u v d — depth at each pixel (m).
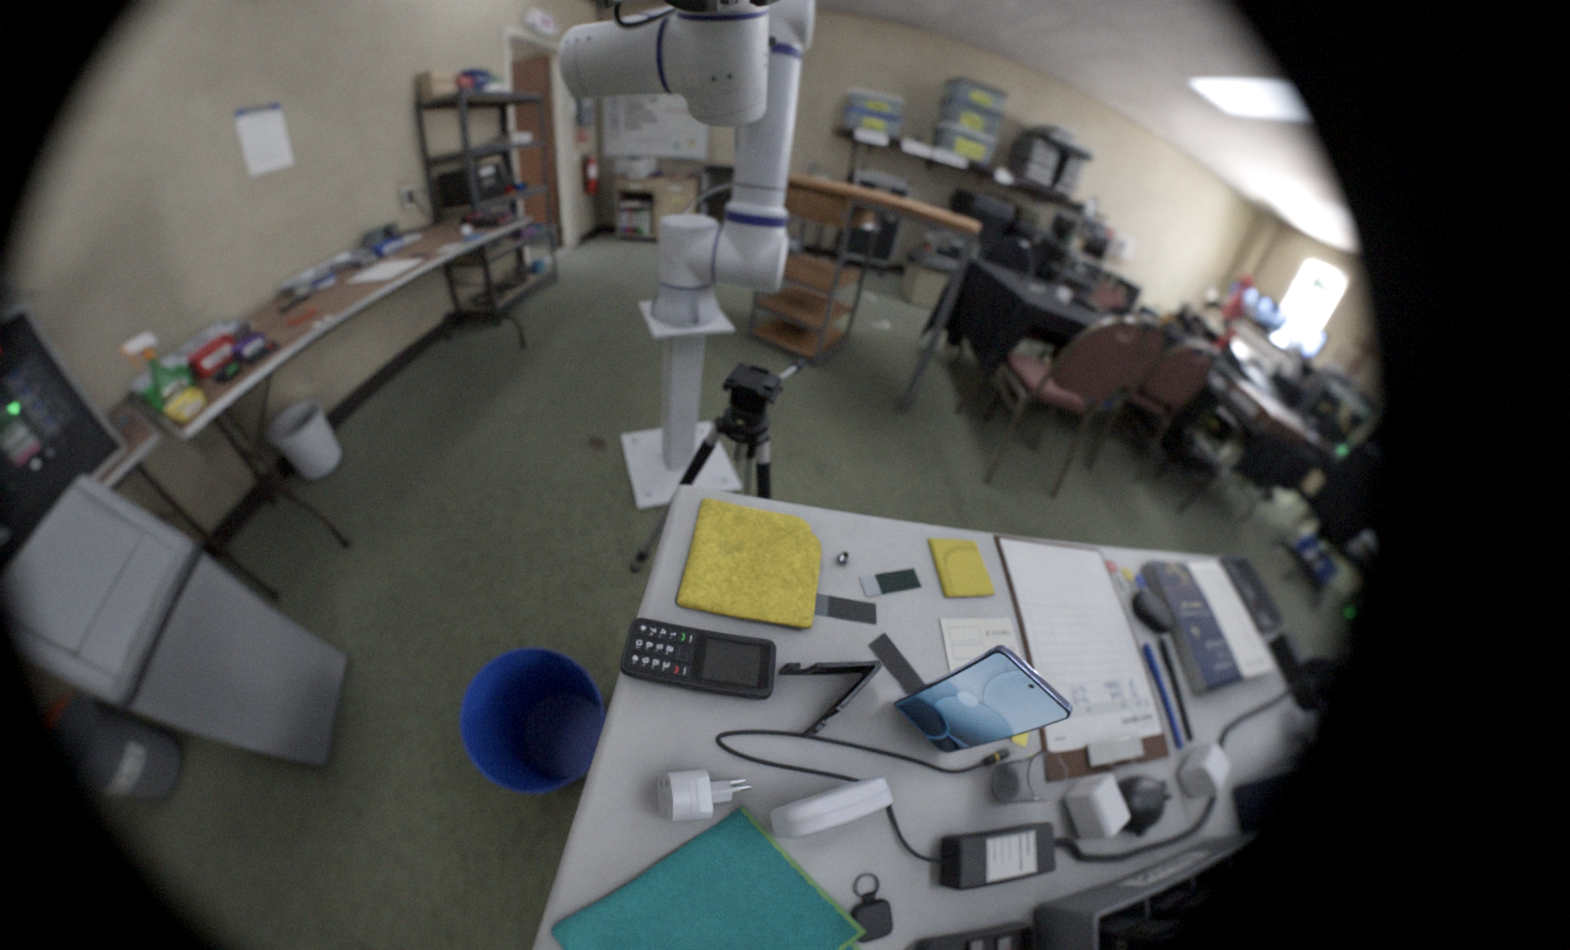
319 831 0.454
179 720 0.269
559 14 2.213
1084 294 2.662
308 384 1.392
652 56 0.314
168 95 0.386
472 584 1.090
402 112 1.414
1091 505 1.375
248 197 0.852
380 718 0.731
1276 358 1.248
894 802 0.218
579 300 2.737
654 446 1.587
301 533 1.123
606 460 1.533
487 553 1.180
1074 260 2.550
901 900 0.153
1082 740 0.214
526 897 0.477
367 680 0.800
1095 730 0.217
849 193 1.506
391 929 0.336
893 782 0.231
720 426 0.775
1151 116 1.554
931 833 0.191
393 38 1.123
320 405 1.301
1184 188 1.932
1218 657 0.205
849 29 2.405
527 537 1.242
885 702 0.288
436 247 1.434
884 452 1.629
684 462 1.482
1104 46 1.108
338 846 0.445
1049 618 0.326
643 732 0.274
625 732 0.273
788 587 0.376
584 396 1.845
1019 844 0.149
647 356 2.143
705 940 0.143
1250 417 0.842
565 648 0.973
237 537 1.040
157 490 0.536
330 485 1.320
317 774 0.562
